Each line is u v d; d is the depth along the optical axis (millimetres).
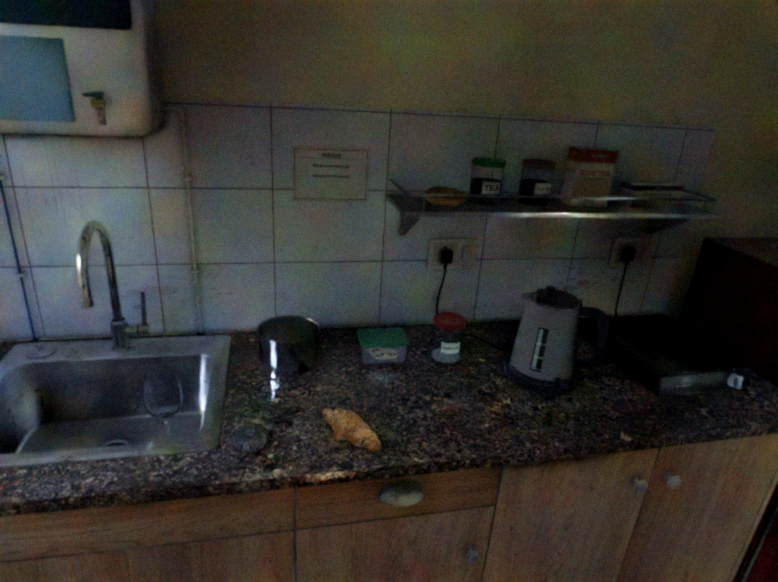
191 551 1025
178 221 1326
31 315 1337
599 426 1151
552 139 1454
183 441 1021
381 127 1343
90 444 1248
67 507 881
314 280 1466
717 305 1601
